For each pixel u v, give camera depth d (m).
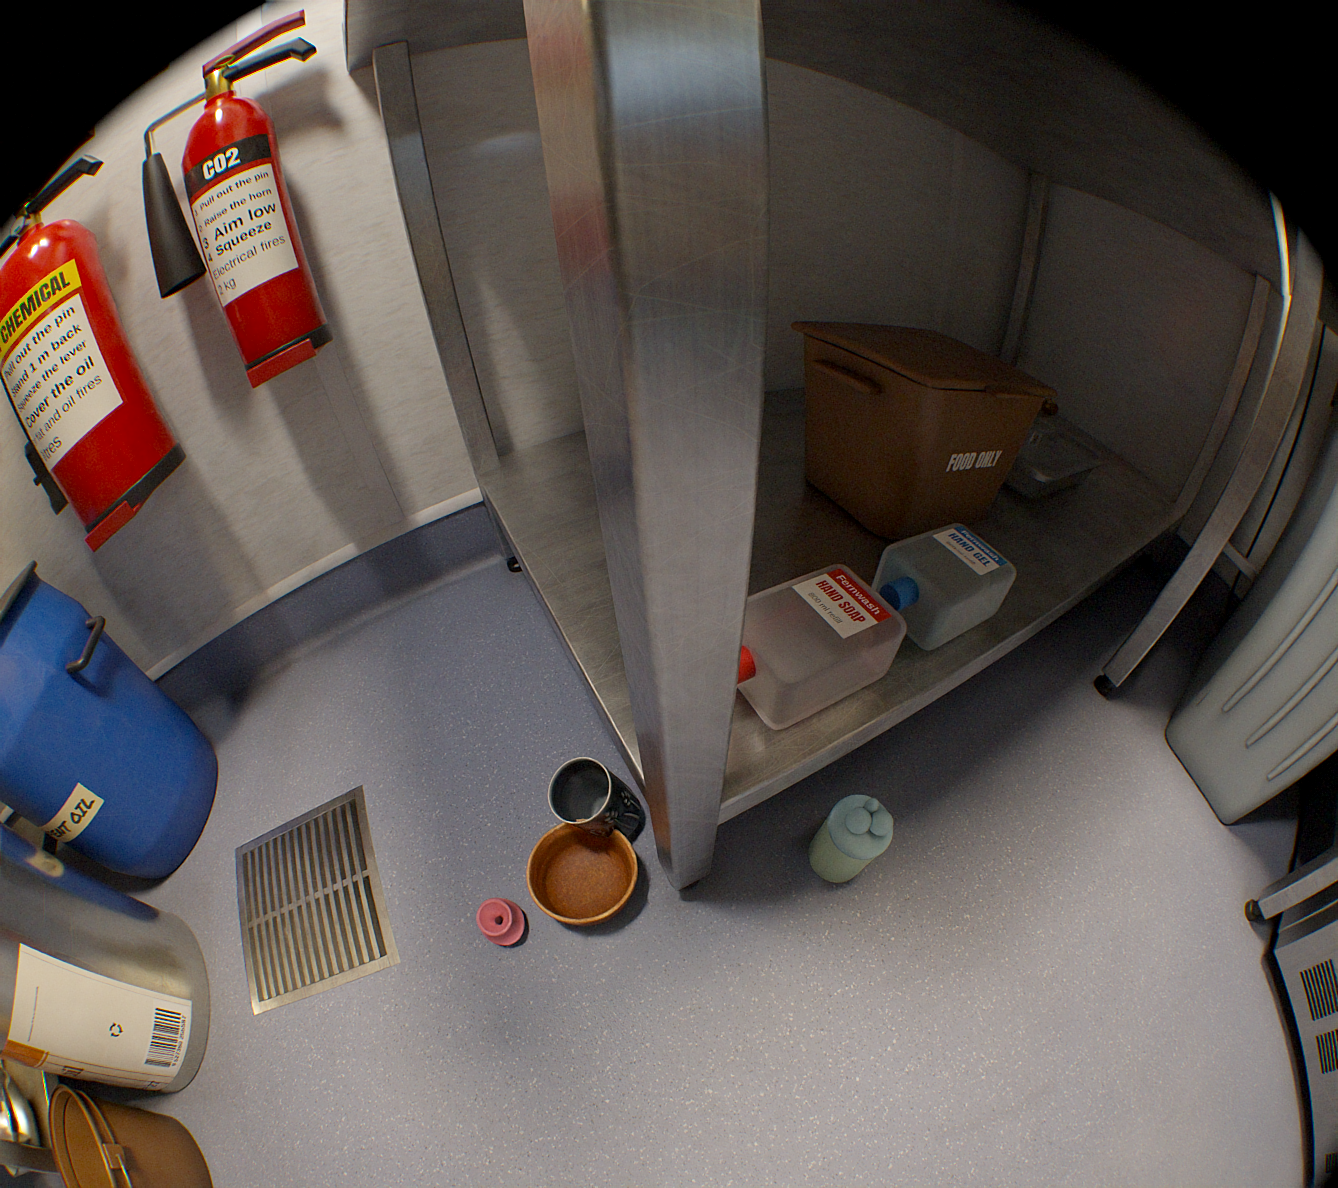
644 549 0.133
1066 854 0.458
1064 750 0.536
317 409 0.479
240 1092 0.347
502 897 0.497
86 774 0.336
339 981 0.442
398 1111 0.363
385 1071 0.387
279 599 0.651
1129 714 0.555
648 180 0.054
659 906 0.483
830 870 0.459
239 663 0.682
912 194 0.468
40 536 0.286
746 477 0.126
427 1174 0.324
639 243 0.065
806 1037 0.397
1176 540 0.673
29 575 0.234
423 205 0.297
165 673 0.593
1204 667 0.506
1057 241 0.489
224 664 0.663
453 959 0.459
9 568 0.260
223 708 0.690
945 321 0.751
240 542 0.546
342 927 0.484
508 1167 0.335
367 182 0.265
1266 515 0.383
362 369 0.472
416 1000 0.433
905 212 0.505
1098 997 0.354
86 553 0.369
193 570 0.522
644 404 0.097
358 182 0.258
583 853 0.510
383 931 0.476
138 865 0.442
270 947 0.466
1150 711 0.553
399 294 0.416
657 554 0.134
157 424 0.292
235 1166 0.284
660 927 0.471
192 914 0.477
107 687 0.373
